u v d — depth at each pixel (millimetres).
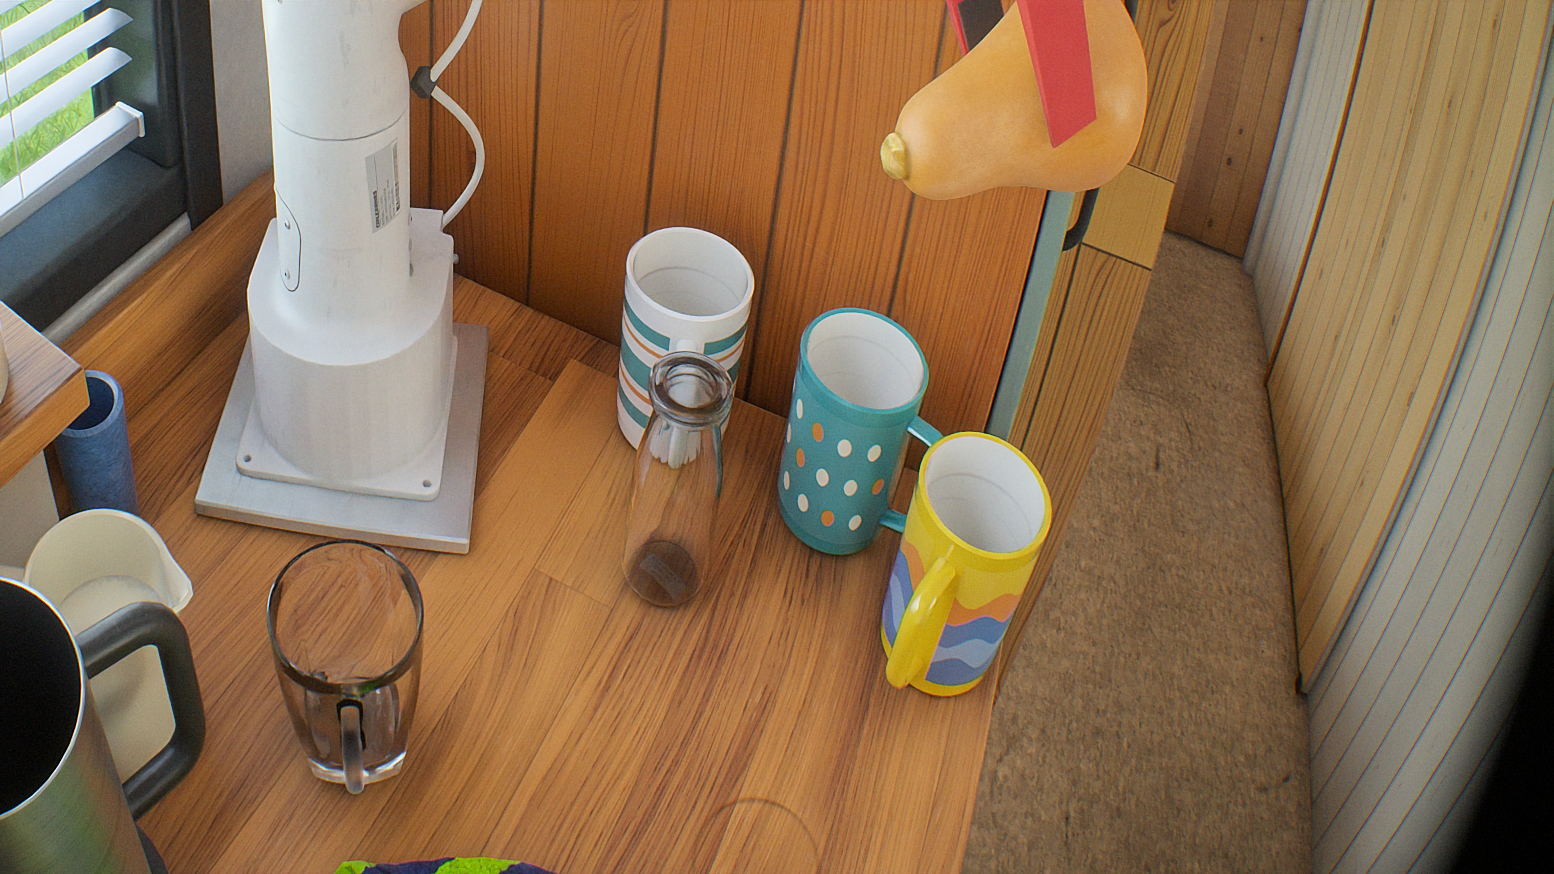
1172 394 2101
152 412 658
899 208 626
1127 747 1396
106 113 660
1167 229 2653
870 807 459
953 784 464
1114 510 1835
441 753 487
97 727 322
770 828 454
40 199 590
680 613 563
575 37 709
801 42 628
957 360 634
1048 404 1002
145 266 667
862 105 619
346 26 524
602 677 528
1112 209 908
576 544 601
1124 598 1654
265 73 747
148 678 421
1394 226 1434
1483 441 932
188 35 660
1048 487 1028
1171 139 855
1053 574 1723
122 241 646
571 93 724
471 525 609
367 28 530
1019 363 614
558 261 774
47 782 282
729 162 679
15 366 470
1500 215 980
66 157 616
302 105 544
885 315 652
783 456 613
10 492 496
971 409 638
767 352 707
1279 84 2332
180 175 688
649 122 700
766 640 547
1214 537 1739
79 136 636
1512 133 957
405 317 608
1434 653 921
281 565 573
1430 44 1346
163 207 677
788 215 668
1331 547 1428
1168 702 1450
